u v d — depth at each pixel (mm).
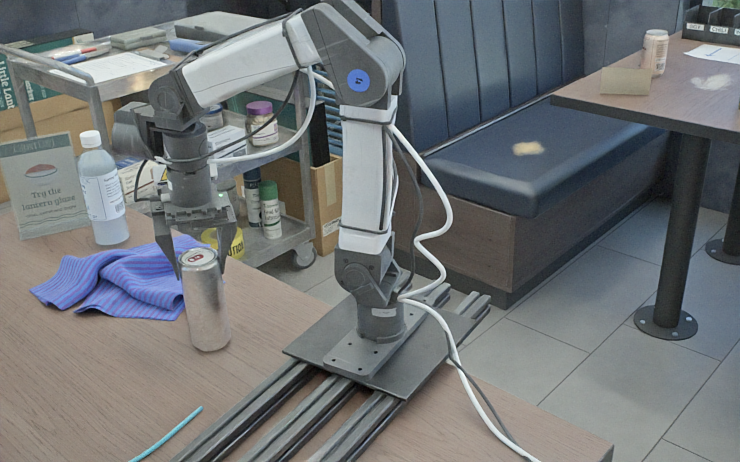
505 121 2763
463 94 2620
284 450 896
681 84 2101
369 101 862
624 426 2011
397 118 2485
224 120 2755
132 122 1001
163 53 2259
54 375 1075
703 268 2687
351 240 970
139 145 1001
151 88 950
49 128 3471
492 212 2360
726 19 2507
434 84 2500
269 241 2657
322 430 955
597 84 2131
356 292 989
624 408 2072
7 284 1300
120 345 1132
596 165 2481
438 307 1170
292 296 1231
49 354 1119
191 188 1018
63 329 1175
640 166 2925
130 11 3795
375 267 978
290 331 1146
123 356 1107
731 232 2715
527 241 2410
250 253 2587
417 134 2482
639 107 1952
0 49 2063
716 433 1975
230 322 1173
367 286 980
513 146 2543
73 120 3545
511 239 2349
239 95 2843
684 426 2002
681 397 2102
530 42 2866
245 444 939
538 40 2903
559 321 2441
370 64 841
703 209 3083
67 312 1216
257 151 2477
